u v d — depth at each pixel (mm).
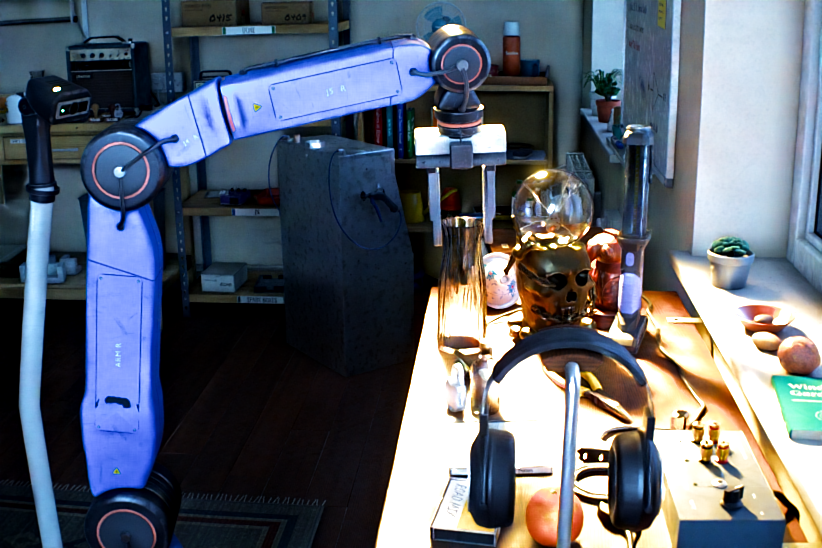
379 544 1014
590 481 1133
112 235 1382
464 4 4182
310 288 3753
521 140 4309
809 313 1498
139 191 1350
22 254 4391
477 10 4184
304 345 3879
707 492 1007
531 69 3981
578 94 4244
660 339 1558
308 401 3448
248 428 3242
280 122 1361
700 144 1760
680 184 1945
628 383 1405
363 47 1373
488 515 847
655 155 2186
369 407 3393
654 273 2259
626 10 2665
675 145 2001
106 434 1464
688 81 1857
